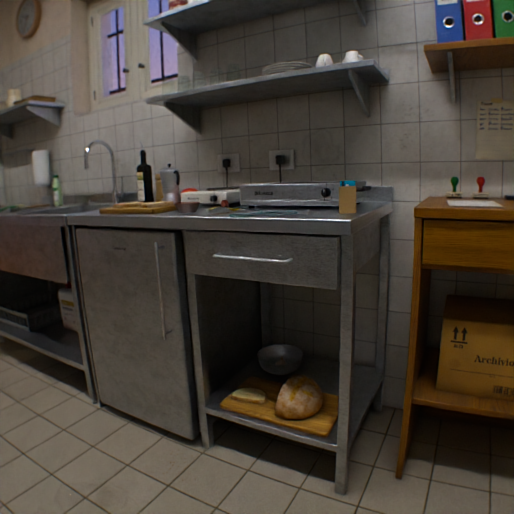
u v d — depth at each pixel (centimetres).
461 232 99.1
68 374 203.3
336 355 172.7
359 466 128.7
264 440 147.2
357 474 124.8
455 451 129.9
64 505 112.0
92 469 130.5
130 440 148.3
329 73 129.2
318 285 104.9
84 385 191.8
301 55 157.1
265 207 143.2
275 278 111.3
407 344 155.4
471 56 109.9
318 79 137.8
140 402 153.5
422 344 133.2
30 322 226.1
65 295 210.2
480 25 98.8
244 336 172.7
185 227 123.7
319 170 162.4
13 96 243.5
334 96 153.5
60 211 218.2
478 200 119.1
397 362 158.8
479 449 128.7
